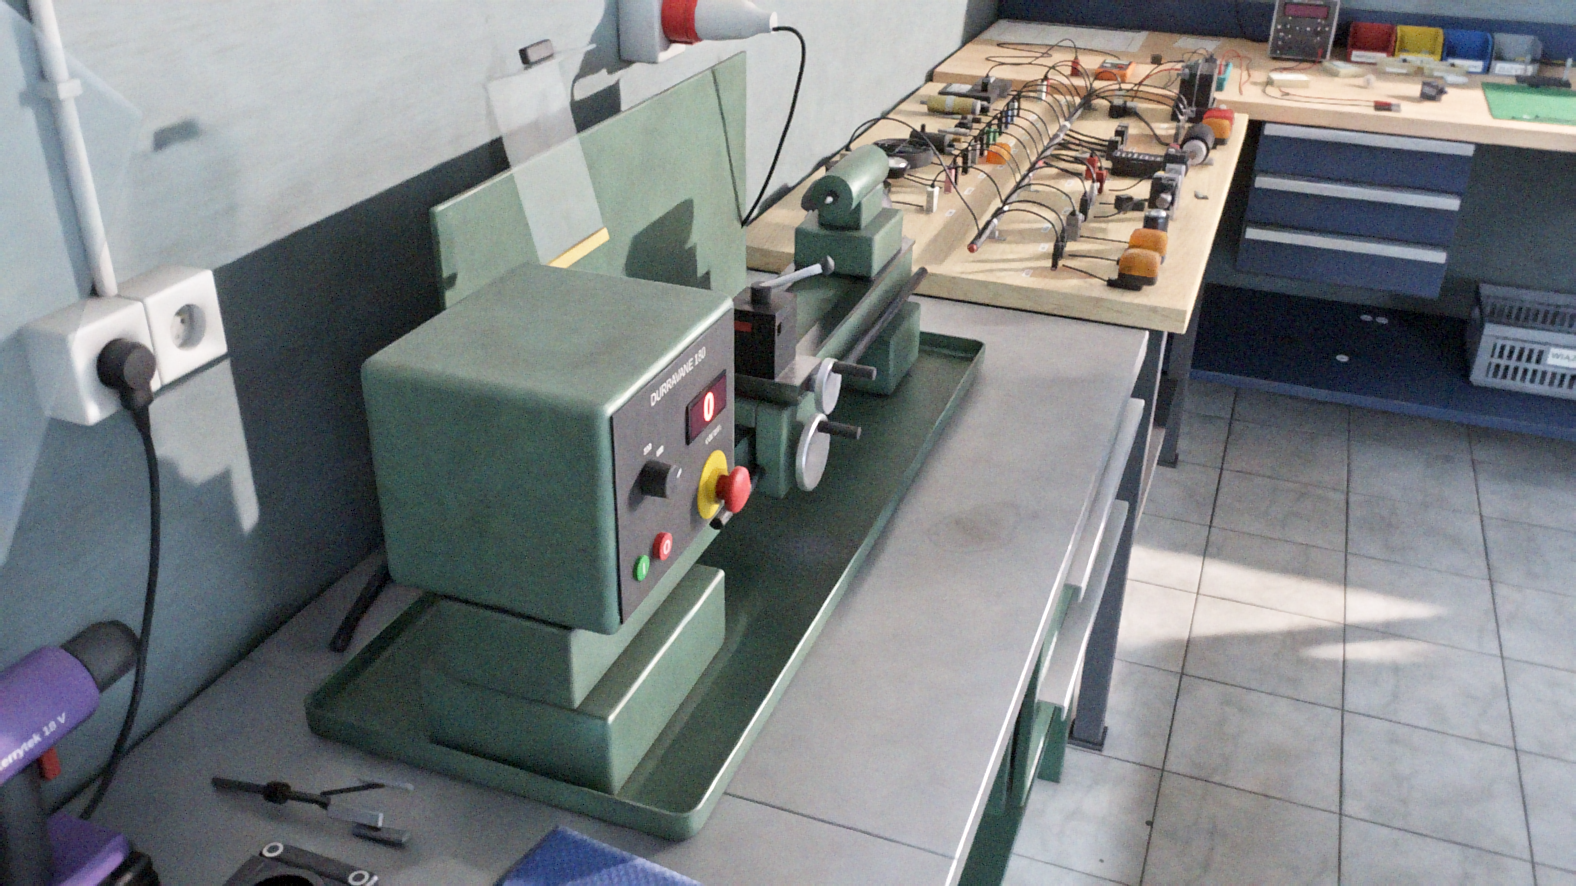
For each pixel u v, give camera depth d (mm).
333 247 1335
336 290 1352
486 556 1047
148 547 1175
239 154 1192
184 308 1121
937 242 2273
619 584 1024
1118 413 1784
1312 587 2949
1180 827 2297
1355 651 2746
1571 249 3690
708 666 1283
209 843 1077
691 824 1078
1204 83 2951
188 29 1113
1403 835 2288
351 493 1435
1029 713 1634
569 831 1094
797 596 1388
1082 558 1593
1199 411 3705
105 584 1136
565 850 1075
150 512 1169
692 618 1216
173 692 1236
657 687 1165
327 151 1301
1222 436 3575
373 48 1338
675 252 1748
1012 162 2699
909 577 1430
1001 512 1551
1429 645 2768
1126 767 2427
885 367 1784
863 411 1765
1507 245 3743
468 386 983
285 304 1284
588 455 967
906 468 1632
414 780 1144
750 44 2246
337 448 1399
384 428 1027
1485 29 3506
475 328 1067
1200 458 3465
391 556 1085
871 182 1723
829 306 1651
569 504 994
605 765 1102
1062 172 2644
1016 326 2035
